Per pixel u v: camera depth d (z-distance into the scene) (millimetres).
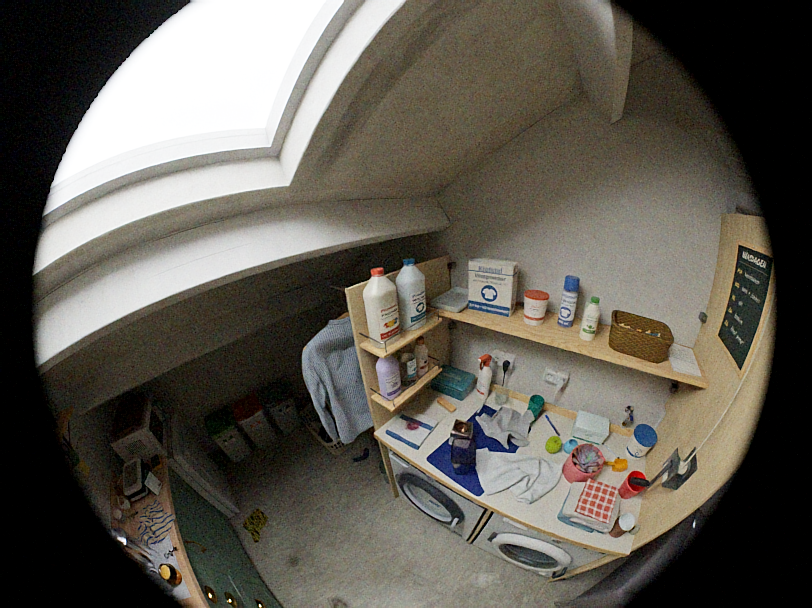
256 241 563
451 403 1207
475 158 882
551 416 999
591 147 590
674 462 299
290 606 535
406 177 831
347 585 768
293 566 840
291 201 641
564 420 953
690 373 387
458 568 866
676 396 525
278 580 705
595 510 429
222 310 1097
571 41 248
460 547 1011
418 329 962
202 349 1039
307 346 822
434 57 315
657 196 477
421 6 177
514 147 802
